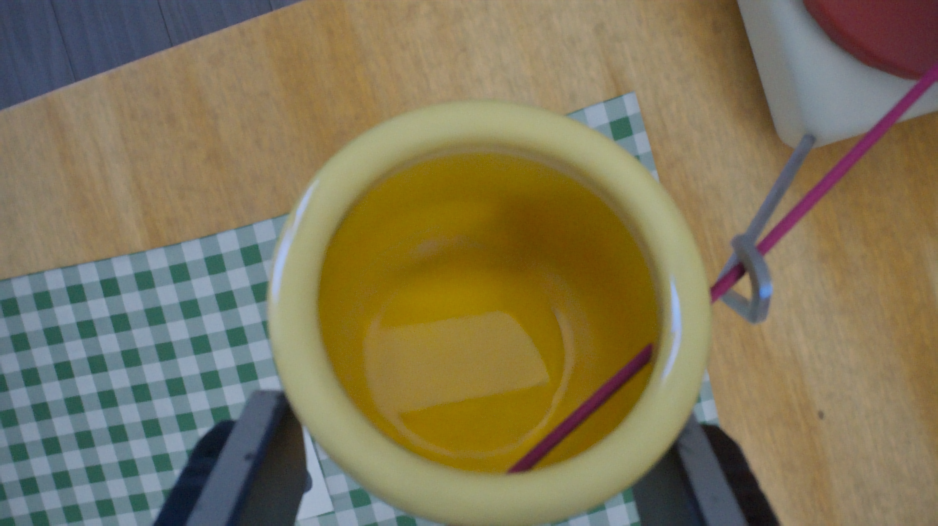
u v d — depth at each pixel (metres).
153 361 0.222
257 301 0.218
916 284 0.206
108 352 0.223
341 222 0.110
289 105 0.215
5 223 0.223
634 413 0.096
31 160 0.221
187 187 0.219
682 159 0.208
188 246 0.219
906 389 0.208
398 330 0.138
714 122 0.207
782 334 0.209
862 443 0.210
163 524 0.092
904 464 0.209
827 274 0.207
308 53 0.213
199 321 0.220
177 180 0.219
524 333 0.141
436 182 0.128
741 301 0.131
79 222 0.222
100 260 0.221
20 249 0.224
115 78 0.218
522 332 0.141
